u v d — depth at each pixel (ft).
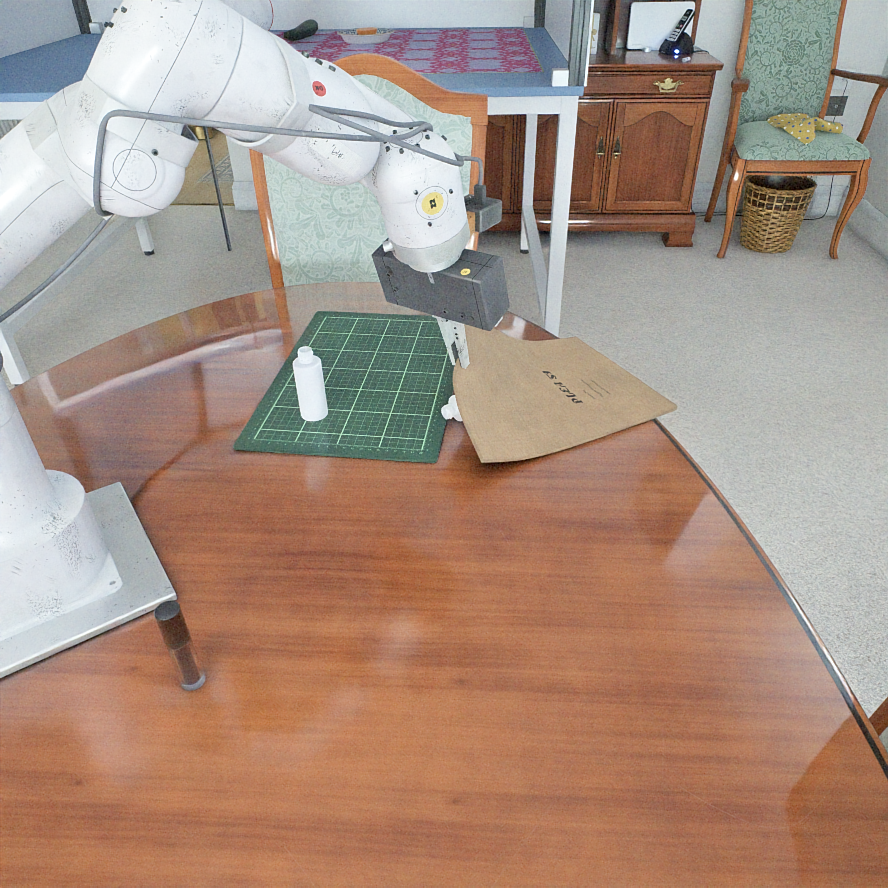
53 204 1.953
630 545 2.277
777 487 6.281
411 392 3.016
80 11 9.070
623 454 2.662
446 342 2.613
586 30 5.626
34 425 2.875
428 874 1.502
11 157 1.870
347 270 4.435
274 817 1.602
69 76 6.612
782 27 10.004
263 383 3.110
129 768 1.700
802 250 10.675
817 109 10.428
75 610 2.055
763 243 10.528
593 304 9.296
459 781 1.663
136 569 2.182
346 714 1.807
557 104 5.978
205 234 11.599
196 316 3.650
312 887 1.485
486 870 1.506
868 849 1.529
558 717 1.792
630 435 2.759
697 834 1.559
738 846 1.538
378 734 1.762
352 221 4.324
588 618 2.043
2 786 1.669
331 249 4.389
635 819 1.587
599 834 1.562
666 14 10.186
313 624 2.040
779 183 10.733
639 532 2.325
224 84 1.625
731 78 10.975
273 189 4.304
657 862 1.514
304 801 1.630
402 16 9.102
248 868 1.517
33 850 1.553
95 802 1.636
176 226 11.926
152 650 1.976
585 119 9.962
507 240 11.184
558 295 6.991
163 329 3.539
